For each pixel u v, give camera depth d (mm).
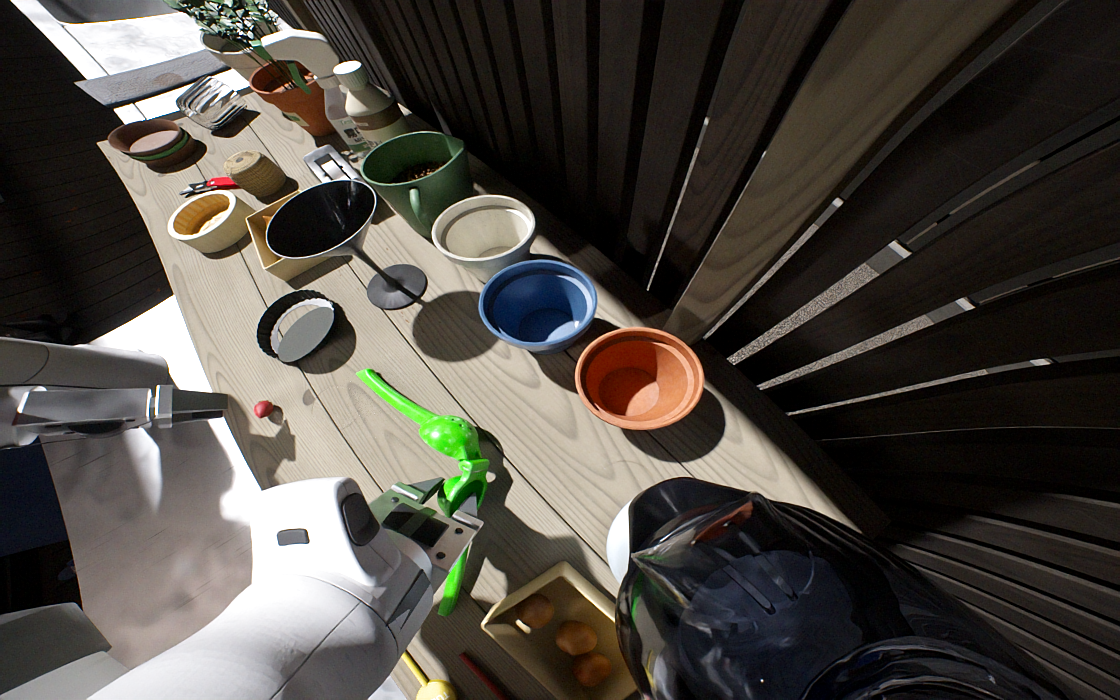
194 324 456
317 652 115
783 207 175
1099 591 254
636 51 227
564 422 398
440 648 317
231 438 539
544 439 392
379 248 485
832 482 366
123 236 1588
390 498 265
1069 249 136
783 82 175
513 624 324
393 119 414
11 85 2020
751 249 220
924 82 92
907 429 301
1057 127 120
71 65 2113
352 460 388
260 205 532
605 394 401
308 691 104
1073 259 1120
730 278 260
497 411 404
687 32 190
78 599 1023
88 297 1455
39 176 1753
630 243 488
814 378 377
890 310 238
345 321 447
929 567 420
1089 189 124
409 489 290
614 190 413
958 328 198
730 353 496
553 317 433
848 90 107
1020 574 298
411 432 398
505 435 395
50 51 2152
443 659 313
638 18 203
